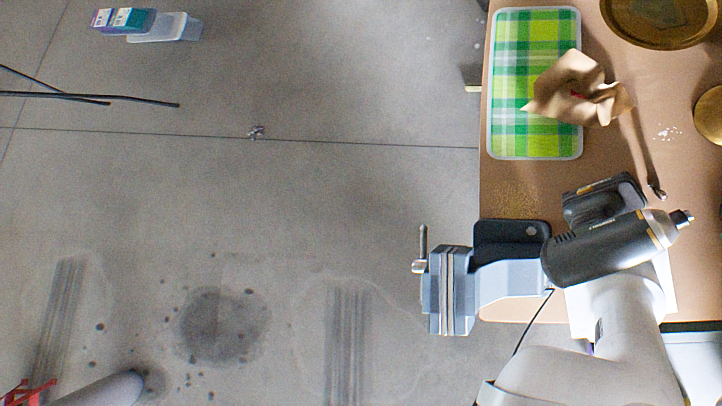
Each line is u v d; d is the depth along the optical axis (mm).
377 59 1428
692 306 458
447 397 1055
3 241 1179
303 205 1253
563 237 305
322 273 1179
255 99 1377
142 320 1106
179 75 1408
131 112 1356
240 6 1507
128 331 1092
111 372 1046
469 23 1471
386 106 1371
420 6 1496
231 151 1311
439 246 391
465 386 1068
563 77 544
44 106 1361
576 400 205
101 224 1211
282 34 1464
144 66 1421
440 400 1051
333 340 1107
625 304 348
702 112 525
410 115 1362
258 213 1240
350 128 1345
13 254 1165
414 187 1281
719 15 567
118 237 1198
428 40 1451
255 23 1481
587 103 486
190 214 1233
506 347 1112
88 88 1388
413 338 1116
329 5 1503
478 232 477
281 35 1462
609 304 355
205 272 1168
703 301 460
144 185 1263
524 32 575
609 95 518
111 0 1527
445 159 1314
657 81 555
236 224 1226
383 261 1198
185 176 1277
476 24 1470
